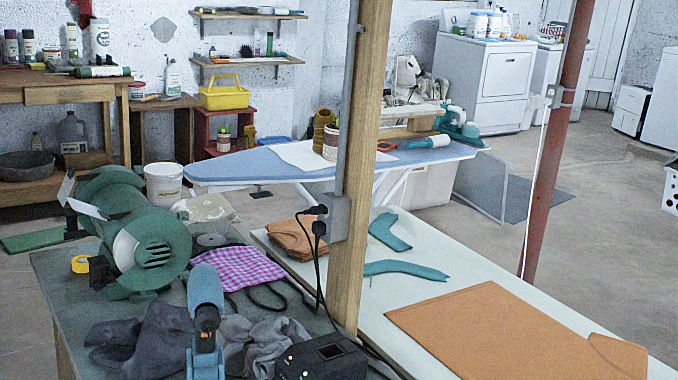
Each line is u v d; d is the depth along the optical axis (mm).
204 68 4541
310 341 1284
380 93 1282
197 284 1117
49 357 2610
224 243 1769
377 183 2758
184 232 1415
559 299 3395
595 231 4289
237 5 4505
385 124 5838
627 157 5994
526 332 1601
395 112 2711
